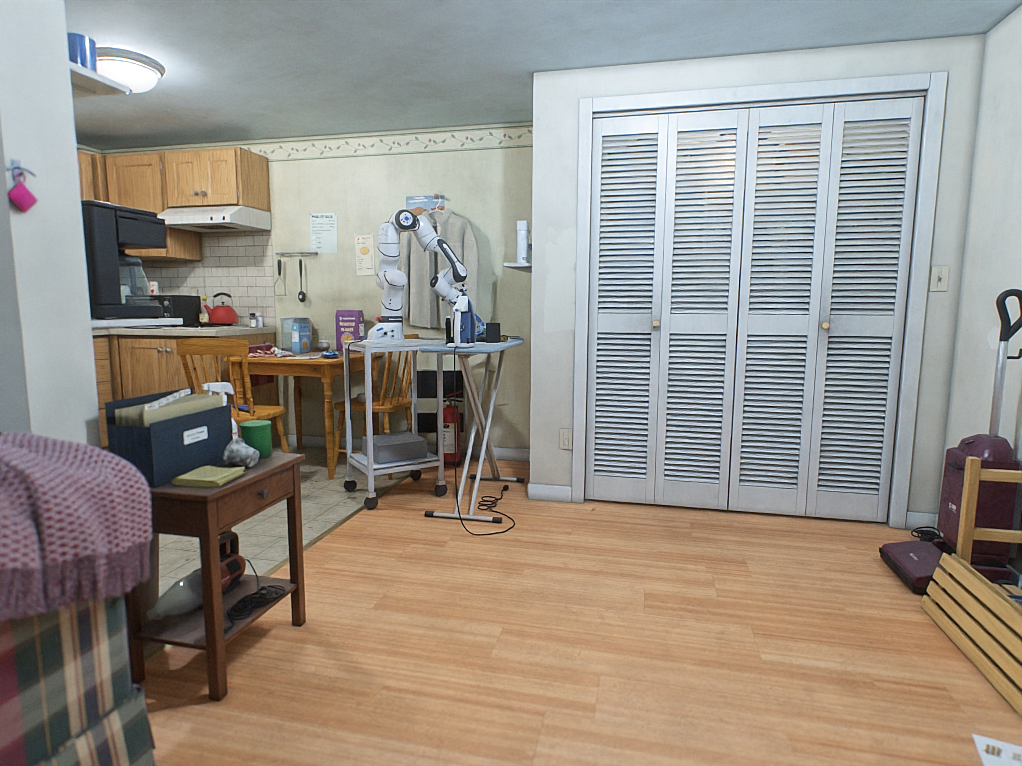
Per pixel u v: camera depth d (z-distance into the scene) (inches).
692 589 87.57
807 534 109.07
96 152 177.56
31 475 42.17
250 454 68.25
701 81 111.06
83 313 60.36
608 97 114.58
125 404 63.54
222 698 62.78
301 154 164.23
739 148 111.76
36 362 55.87
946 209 104.56
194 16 95.52
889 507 113.43
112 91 65.19
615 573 92.70
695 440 120.50
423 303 159.37
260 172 163.48
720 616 79.96
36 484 42.04
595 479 125.97
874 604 83.42
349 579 90.21
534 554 99.65
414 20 96.48
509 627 76.95
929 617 79.98
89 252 63.85
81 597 44.41
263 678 66.18
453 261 126.68
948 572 79.78
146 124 152.94
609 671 67.77
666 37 102.10
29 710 42.66
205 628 61.52
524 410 158.55
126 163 162.42
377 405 142.92
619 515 118.50
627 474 124.62
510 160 151.32
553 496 127.12
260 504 67.97
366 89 127.38
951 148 103.28
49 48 56.08
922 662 69.80
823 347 112.64
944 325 106.82
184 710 60.89
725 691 64.35
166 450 62.50
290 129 156.64
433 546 102.75
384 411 140.96
